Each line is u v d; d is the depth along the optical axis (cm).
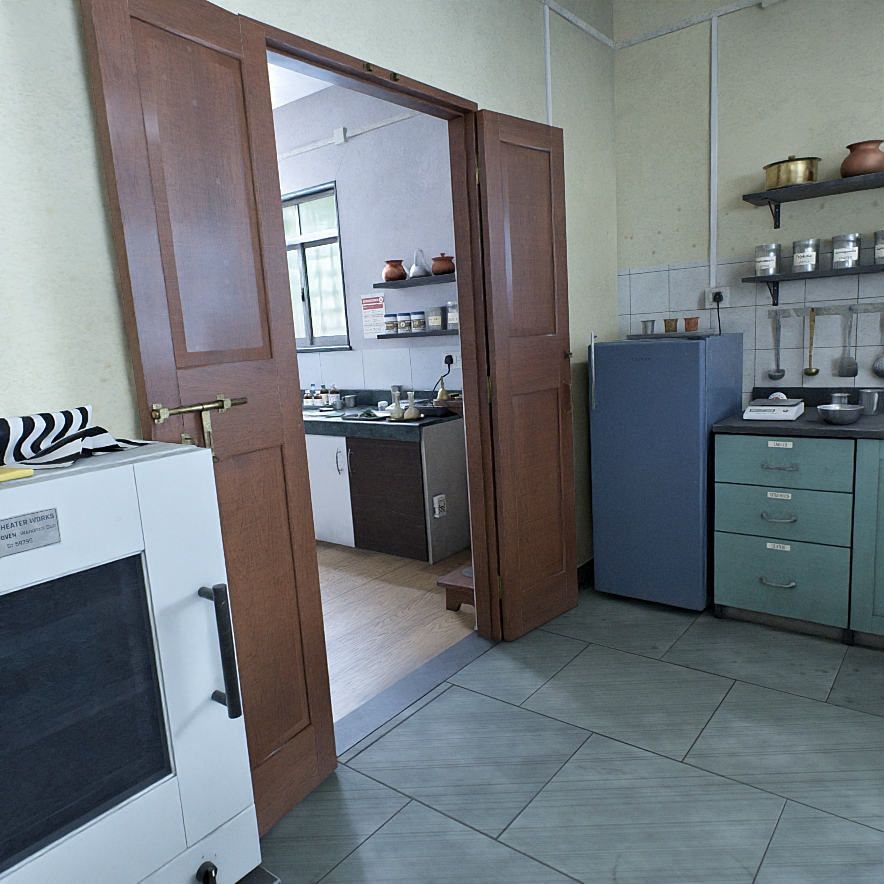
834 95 285.2
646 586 305.9
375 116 436.6
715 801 184.7
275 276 179.0
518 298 269.7
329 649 288.9
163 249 150.5
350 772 206.9
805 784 189.2
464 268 263.7
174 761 107.9
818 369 302.2
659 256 340.9
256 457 176.0
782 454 265.2
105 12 136.6
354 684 258.5
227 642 107.0
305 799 196.1
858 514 252.7
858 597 257.5
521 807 187.1
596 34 320.0
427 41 229.3
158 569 103.6
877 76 275.4
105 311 150.8
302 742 193.9
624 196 346.6
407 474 381.7
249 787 119.3
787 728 214.7
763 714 222.9
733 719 221.2
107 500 97.0
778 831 172.7
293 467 187.1
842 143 286.3
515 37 270.0
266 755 182.9
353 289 474.9
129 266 142.6
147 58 145.3
